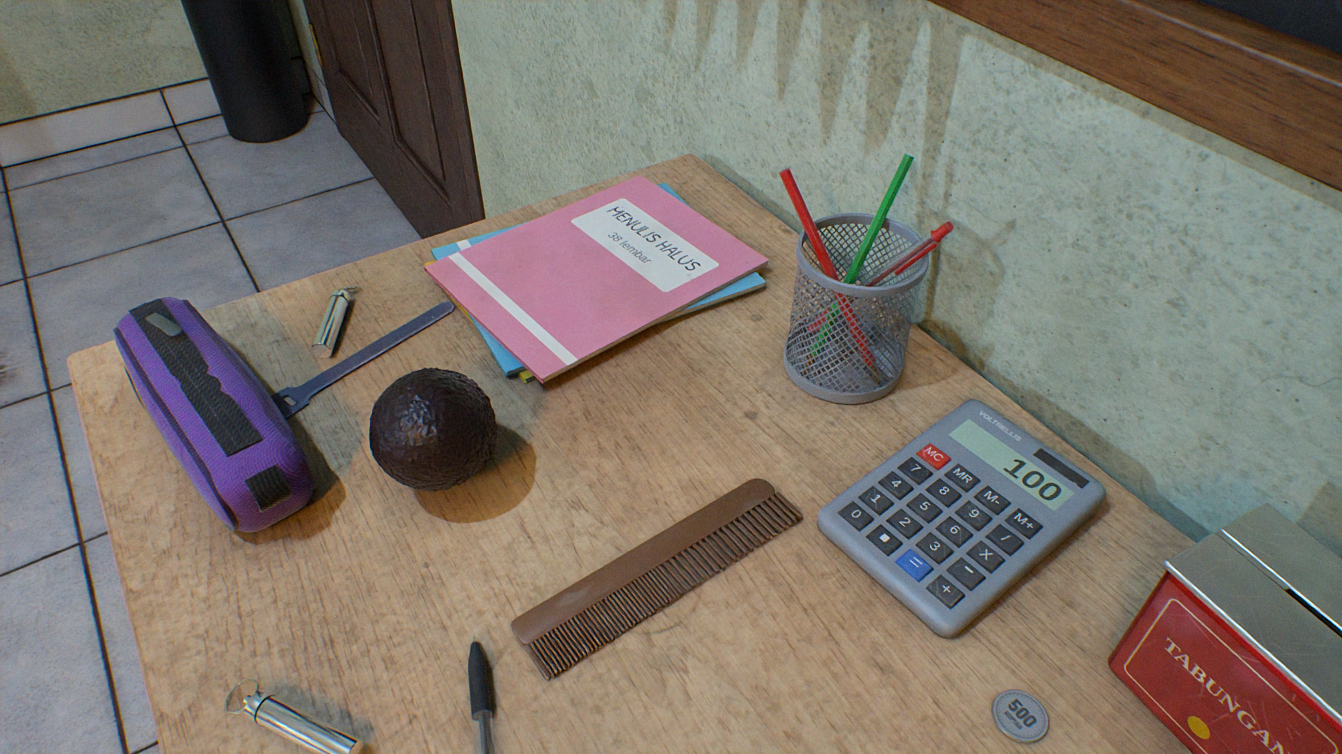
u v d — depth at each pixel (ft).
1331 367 1.460
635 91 3.082
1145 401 1.789
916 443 1.831
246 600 1.619
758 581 1.656
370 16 5.558
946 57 1.891
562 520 1.753
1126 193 1.655
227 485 1.600
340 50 6.602
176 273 6.291
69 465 5.020
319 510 1.766
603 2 3.041
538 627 1.567
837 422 1.948
